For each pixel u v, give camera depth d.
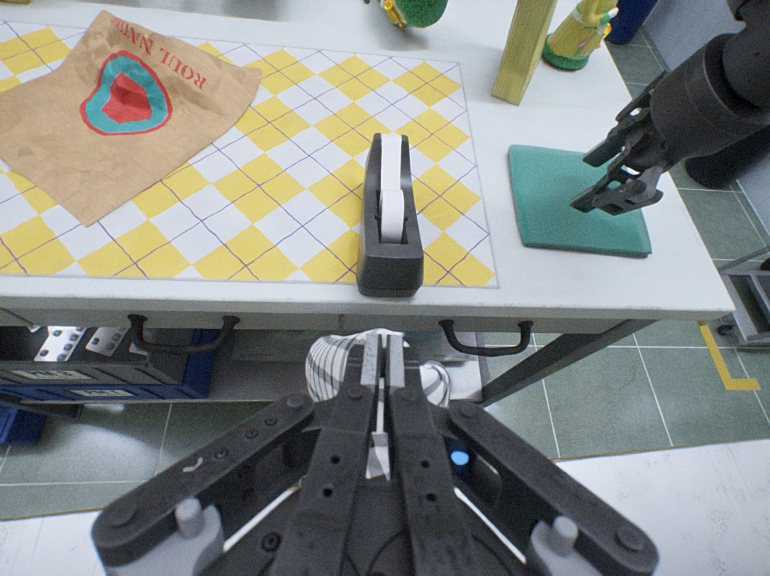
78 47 0.455
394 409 0.118
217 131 0.447
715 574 0.320
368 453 0.126
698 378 1.359
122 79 0.435
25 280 0.342
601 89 0.576
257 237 0.388
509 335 1.358
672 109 0.286
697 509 0.342
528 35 0.460
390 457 0.125
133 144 0.413
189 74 0.437
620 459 0.355
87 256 0.358
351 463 0.093
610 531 0.086
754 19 0.239
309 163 0.442
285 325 0.491
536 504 0.095
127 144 0.412
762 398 1.350
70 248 0.360
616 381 1.320
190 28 0.537
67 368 0.667
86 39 0.451
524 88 0.524
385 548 0.080
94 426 1.084
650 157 0.318
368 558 0.078
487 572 0.077
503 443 0.108
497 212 0.439
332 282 0.373
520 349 0.484
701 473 0.357
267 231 0.393
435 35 0.596
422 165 0.460
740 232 1.721
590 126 0.532
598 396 1.288
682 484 0.351
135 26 0.410
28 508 0.982
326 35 0.565
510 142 0.498
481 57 0.581
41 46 0.486
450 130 0.495
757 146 1.603
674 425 1.269
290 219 0.403
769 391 1.366
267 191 0.417
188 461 0.096
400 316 0.474
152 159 0.410
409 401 0.121
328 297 0.366
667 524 0.334
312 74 0.518
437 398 0.199
